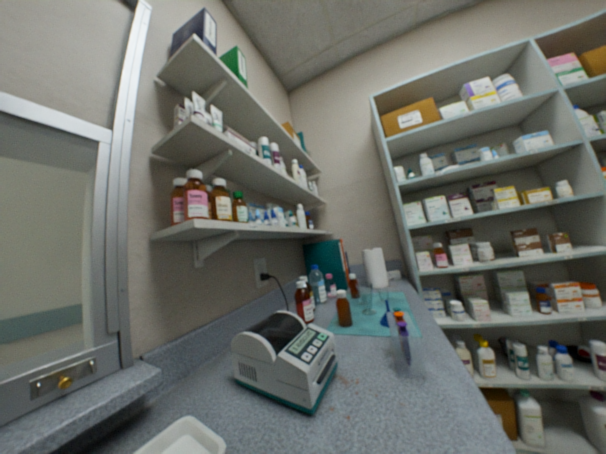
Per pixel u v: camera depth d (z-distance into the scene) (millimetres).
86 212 377
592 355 530
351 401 275
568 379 540
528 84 728
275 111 1266
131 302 346
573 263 700
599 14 534
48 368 209
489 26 935
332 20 1069
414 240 1012
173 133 381
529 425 578
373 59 1278
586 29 582
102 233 308
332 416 254
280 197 991
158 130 466
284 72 1416
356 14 1043
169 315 408
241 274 656
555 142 681
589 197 550
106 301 289
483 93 747
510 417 623
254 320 637
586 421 531
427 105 856
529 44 648
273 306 758
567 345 679
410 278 993
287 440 225
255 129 775
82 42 317
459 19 1016
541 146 651
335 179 1355
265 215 638
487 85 740
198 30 463
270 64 1328
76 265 1125
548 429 600
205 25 463
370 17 1066
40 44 255
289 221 770
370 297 773
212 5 786
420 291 807
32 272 918
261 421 260
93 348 264
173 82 494
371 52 1287
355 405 266
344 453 197
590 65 558
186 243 487
